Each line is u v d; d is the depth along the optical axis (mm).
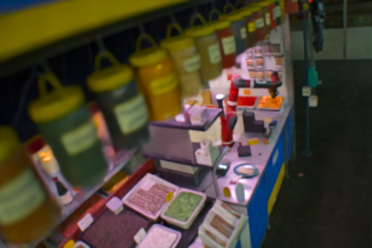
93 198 2097
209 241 1726
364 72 5651
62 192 1728
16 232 452
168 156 2149
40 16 348
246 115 2718
